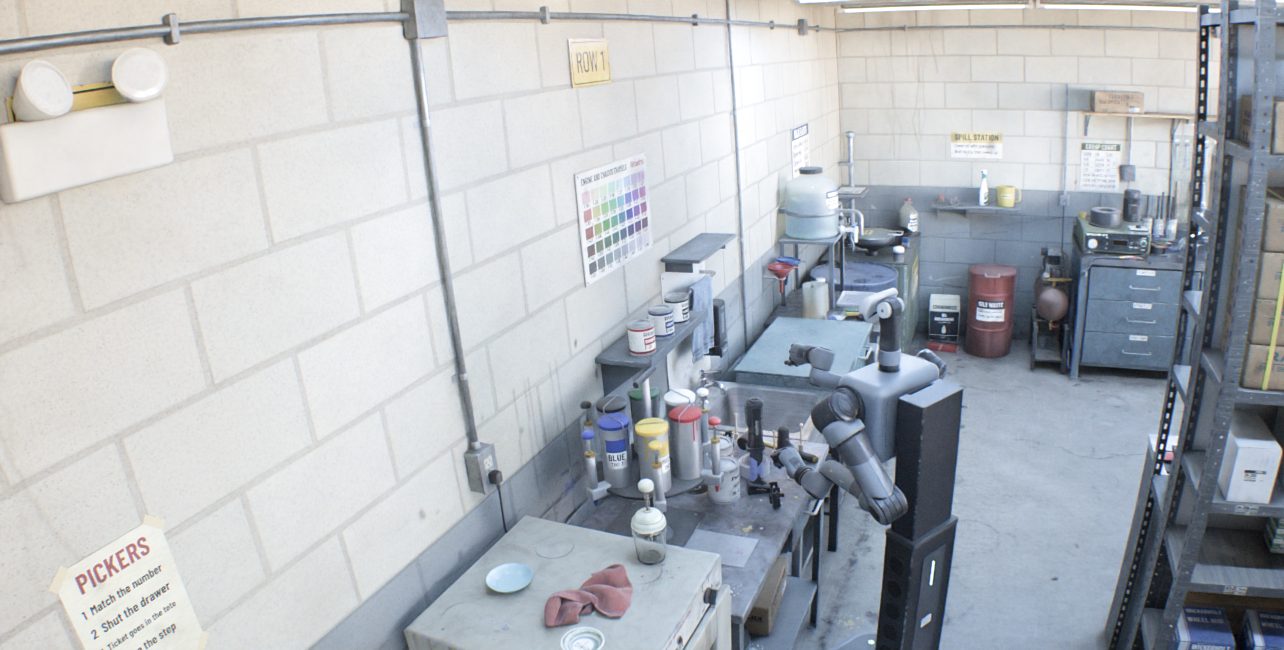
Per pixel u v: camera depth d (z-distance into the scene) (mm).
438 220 1797
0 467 926
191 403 1243
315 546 1518
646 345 2537
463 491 1973
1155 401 4633
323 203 1498
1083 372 5206
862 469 2028
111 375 1098
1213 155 1909
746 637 2544
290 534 1455
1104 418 4523
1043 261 5476
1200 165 1973
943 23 5442
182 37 1164
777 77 4356
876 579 3391
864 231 5479
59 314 1011
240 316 1332
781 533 2370
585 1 2367
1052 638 2829
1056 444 4312
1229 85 1640
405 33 1655
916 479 2053
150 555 1158
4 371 932
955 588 3244
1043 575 3220
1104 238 4857
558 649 1627
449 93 1825
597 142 2503
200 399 1260
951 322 6003
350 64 1527
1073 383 5058
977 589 3212
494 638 1673
